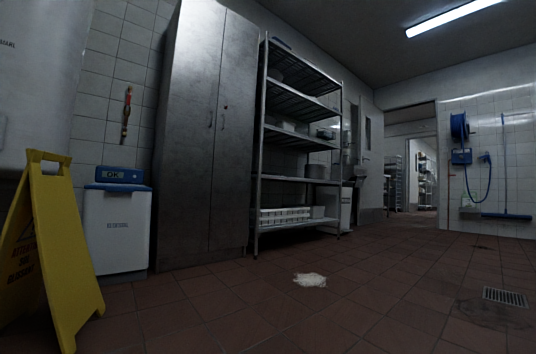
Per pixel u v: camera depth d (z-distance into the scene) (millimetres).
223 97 1350
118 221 936
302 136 1779
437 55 2695
